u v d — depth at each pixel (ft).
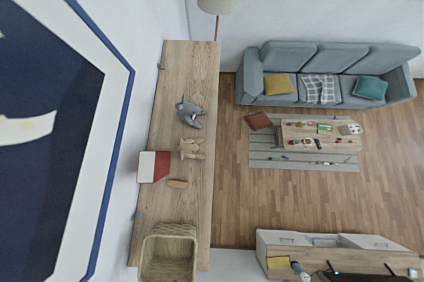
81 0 0.940
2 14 0.550
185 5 4.310
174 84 2.383
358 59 5.356
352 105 6.139
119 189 1.531
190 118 1.941
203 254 1.827
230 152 6.850
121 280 1.708
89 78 0.971
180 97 2.329
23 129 0.638
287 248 4.645
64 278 0.891
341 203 6.319
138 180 1.424
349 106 6.460
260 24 4.833
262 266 4.910
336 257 4.583
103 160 1.164
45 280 0.778
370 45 5.230
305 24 4.764
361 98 5.912
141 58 1.812
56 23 0.742
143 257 1.575
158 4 2.239
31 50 0.647
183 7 4.079
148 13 1.918
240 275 4.570
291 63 5.724
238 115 7.275
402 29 4.798
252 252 5.670
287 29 4.980
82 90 0.924
